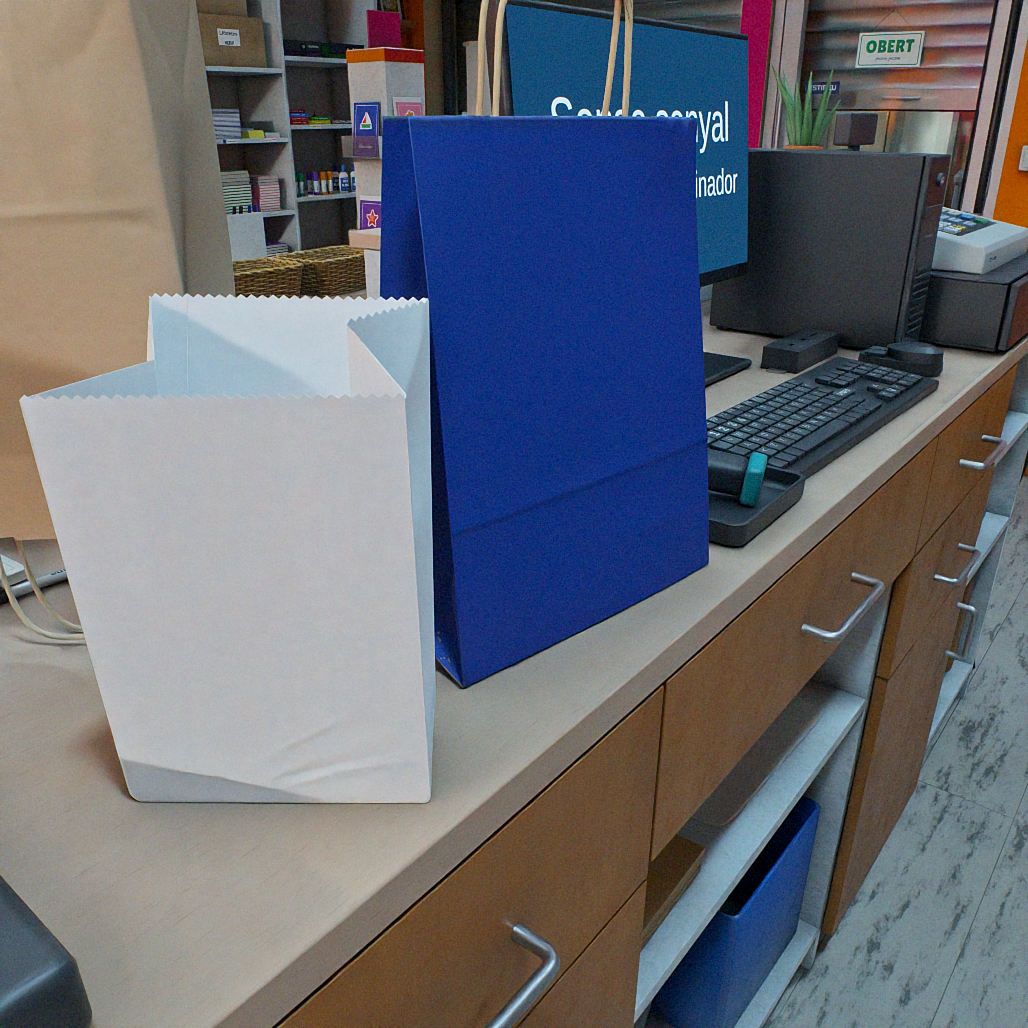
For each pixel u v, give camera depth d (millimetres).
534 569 541
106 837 415
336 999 385
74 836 415
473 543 503
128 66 392
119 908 377
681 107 1094
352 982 391
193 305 432
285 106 3754
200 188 483
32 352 438
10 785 447
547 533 542
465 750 474
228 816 429
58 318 431
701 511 649
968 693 2110
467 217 456
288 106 3765
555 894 533
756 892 1123
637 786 589
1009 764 1874
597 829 556
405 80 2529
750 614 675
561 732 488
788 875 1221
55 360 441
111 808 433
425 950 432
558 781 497
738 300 1369
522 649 549
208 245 500
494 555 516
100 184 407
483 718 499
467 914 456
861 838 1350
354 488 354
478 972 482
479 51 453
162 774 427
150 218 419
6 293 424
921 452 985
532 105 879
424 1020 450
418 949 427
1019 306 1250
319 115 4289
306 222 4396
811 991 1385
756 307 1354
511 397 501
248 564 371
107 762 464
